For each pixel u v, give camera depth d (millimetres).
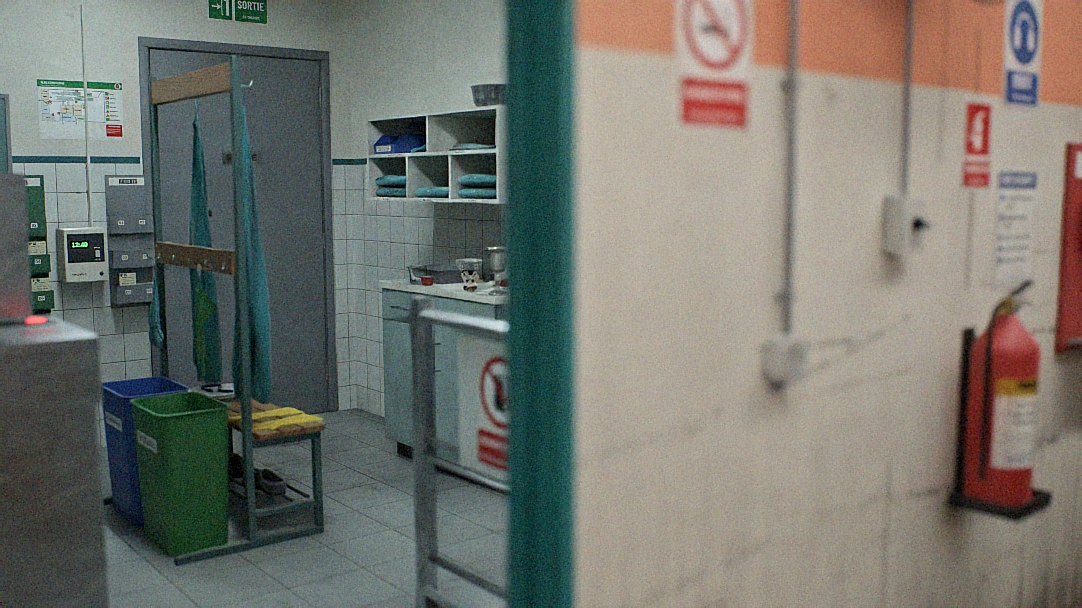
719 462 1881
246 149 3786
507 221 1693
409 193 4908
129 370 5376
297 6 5803
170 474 3701
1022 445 2319
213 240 5618
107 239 5238
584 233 1615
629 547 1747
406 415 5007
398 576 3583
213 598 3378
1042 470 2790
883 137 2130
